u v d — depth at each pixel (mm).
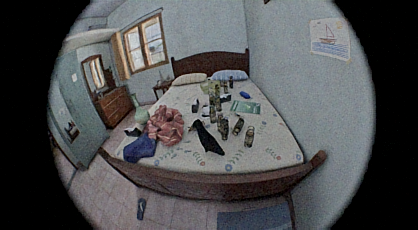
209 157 551
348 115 176
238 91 1246
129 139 714
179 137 671
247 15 1233
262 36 980
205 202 705
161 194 759
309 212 249
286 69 687
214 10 1308
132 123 1865
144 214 544
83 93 870
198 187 429
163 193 715
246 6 1119
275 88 947
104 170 871
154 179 456
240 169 471
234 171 472
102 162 982
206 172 487
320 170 315
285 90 760
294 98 639
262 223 316
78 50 628
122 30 1385
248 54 1687
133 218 469
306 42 368
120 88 1929
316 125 410
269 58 960
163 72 2051
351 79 135
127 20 1258
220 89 1353
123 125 1838
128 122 1918
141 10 1184
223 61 1831
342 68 174
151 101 2475
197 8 1289
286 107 769
